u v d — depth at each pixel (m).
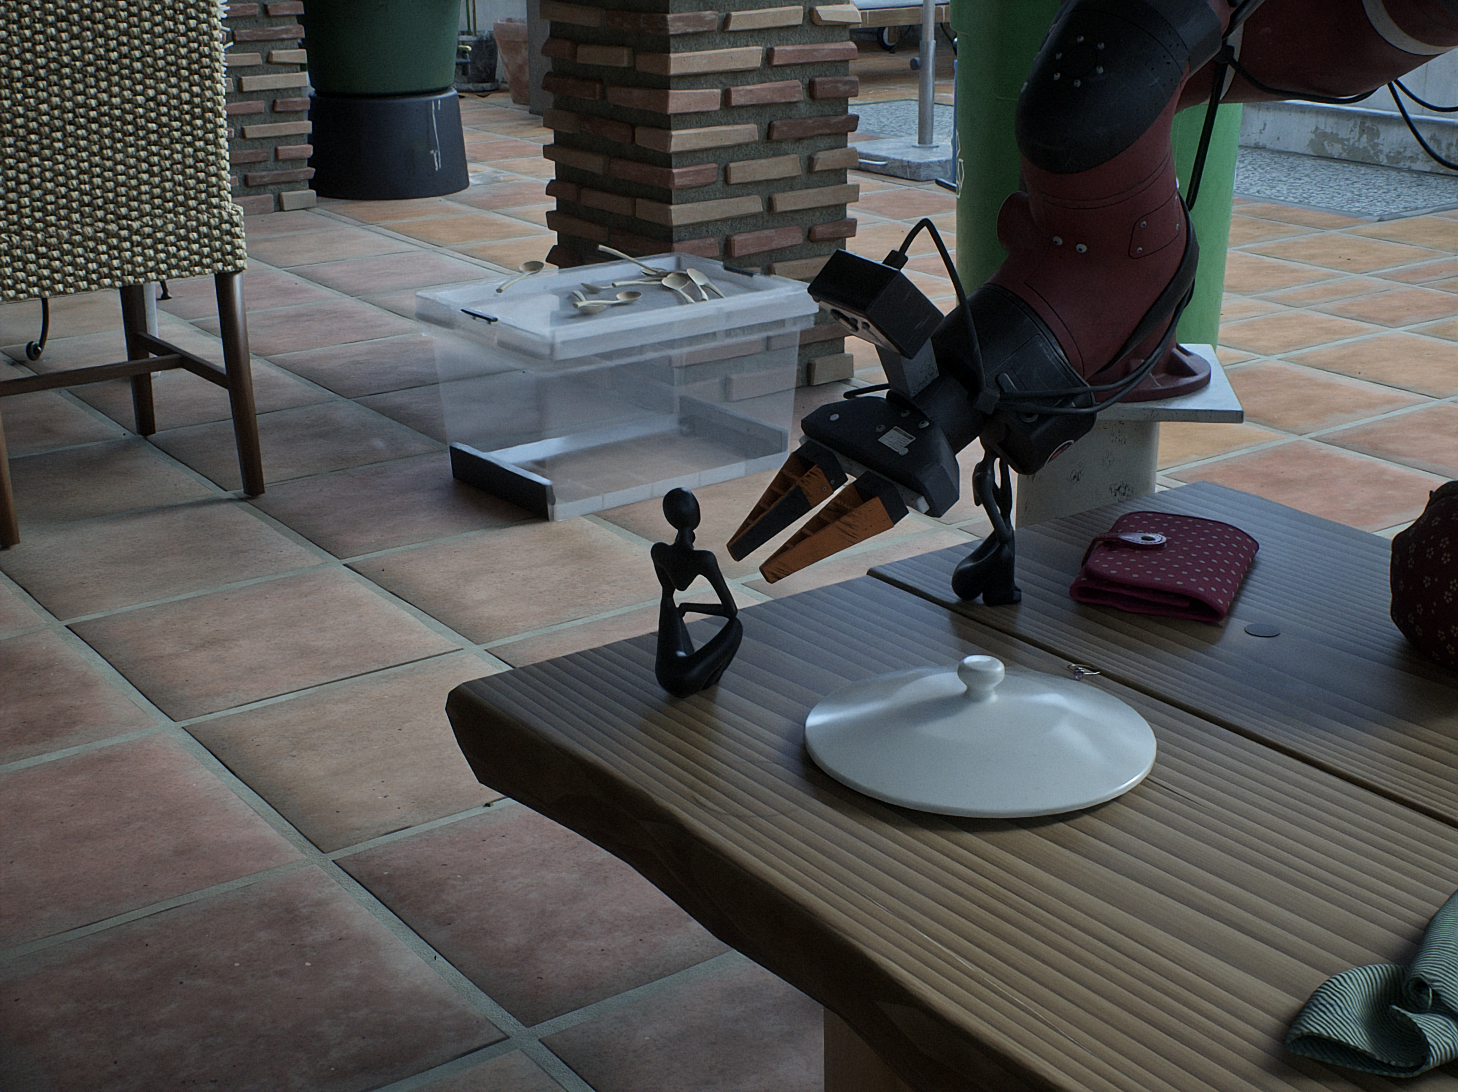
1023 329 1.171
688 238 3.681
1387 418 3.701
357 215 5.763
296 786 2.277
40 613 2.797
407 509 3.220
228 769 2.322
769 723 1.128
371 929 1.977
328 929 1.978
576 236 3.930
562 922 1.988
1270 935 0.908
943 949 0.897
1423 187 6.111
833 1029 1.117
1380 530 3.105
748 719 1.133
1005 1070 0.818
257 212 5.776
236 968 1.910
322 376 4.025
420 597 2.846
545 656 2.637
